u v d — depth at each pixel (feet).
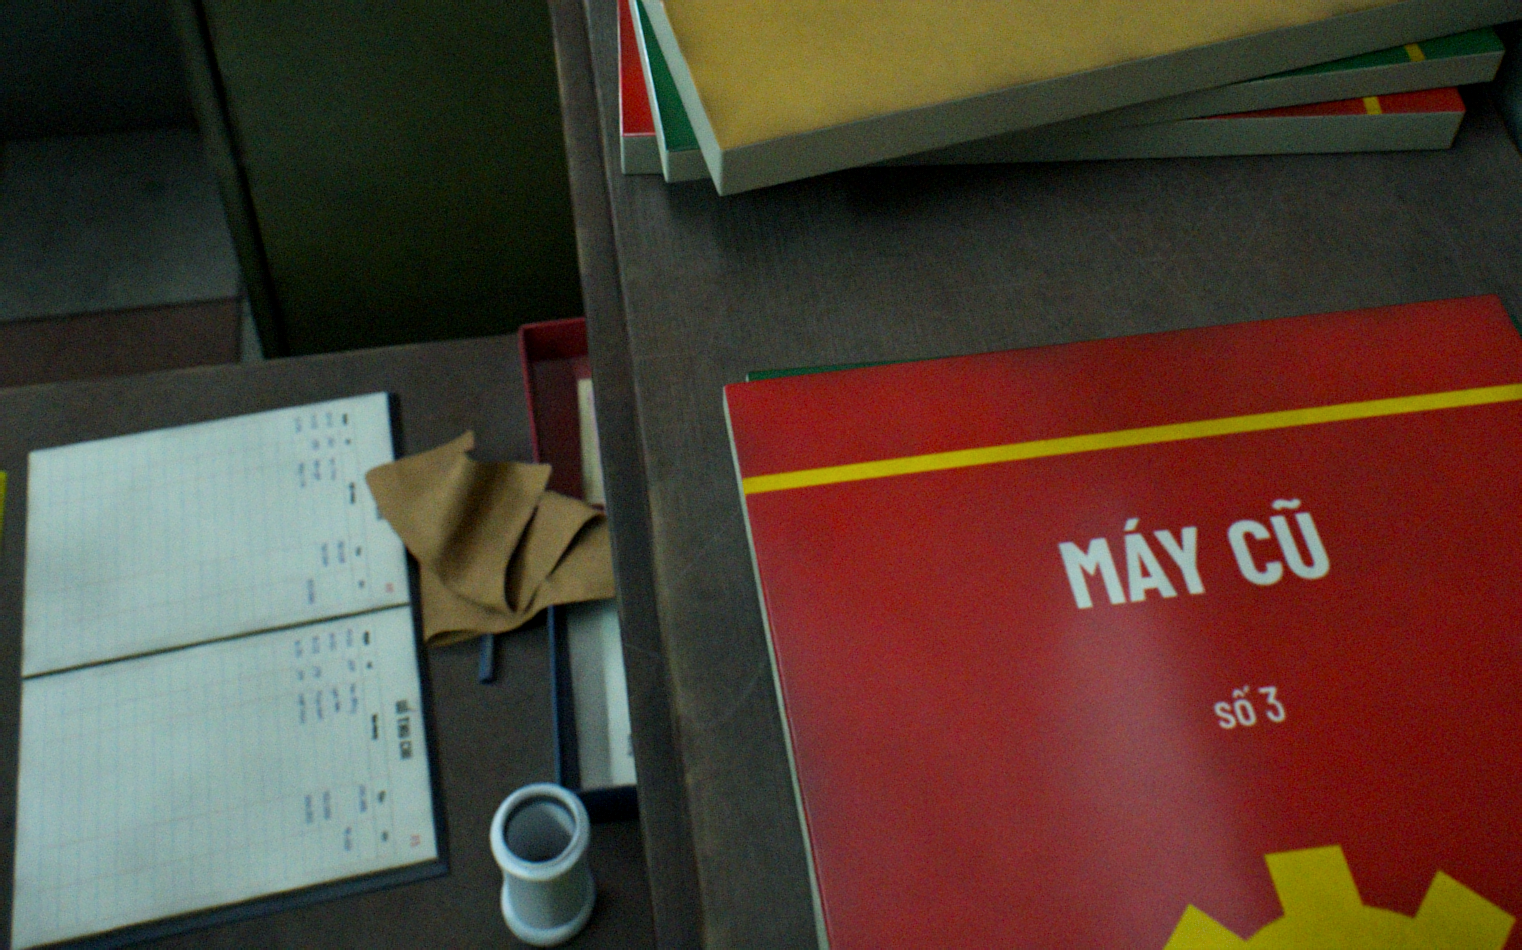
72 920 3.931
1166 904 1.162
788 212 1.565
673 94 1.533
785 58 1.486
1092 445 1.364
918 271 1.528
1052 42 1.501
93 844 4.027
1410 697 1.248
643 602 2.491
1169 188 1.587
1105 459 1.357
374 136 4.521
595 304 2.794
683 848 2.290
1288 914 1.160
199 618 4.340
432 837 4.038
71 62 8.354
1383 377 1.406
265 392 4.776
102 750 4.153
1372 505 1.337
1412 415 1.385
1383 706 1.244
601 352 2.740
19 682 4.282
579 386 4.778
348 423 4.669
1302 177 1.597
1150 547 1.313
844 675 1.249
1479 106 1.651
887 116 1.453
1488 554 1.315
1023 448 1.361
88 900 3.956
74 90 8.471
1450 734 1.233
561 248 4.899
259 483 4.561
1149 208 1.573
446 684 4.291
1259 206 1.577
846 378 1.397
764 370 1.434
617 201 1.570
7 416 4.725
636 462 2.625
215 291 8.104
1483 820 1.199
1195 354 1.416
